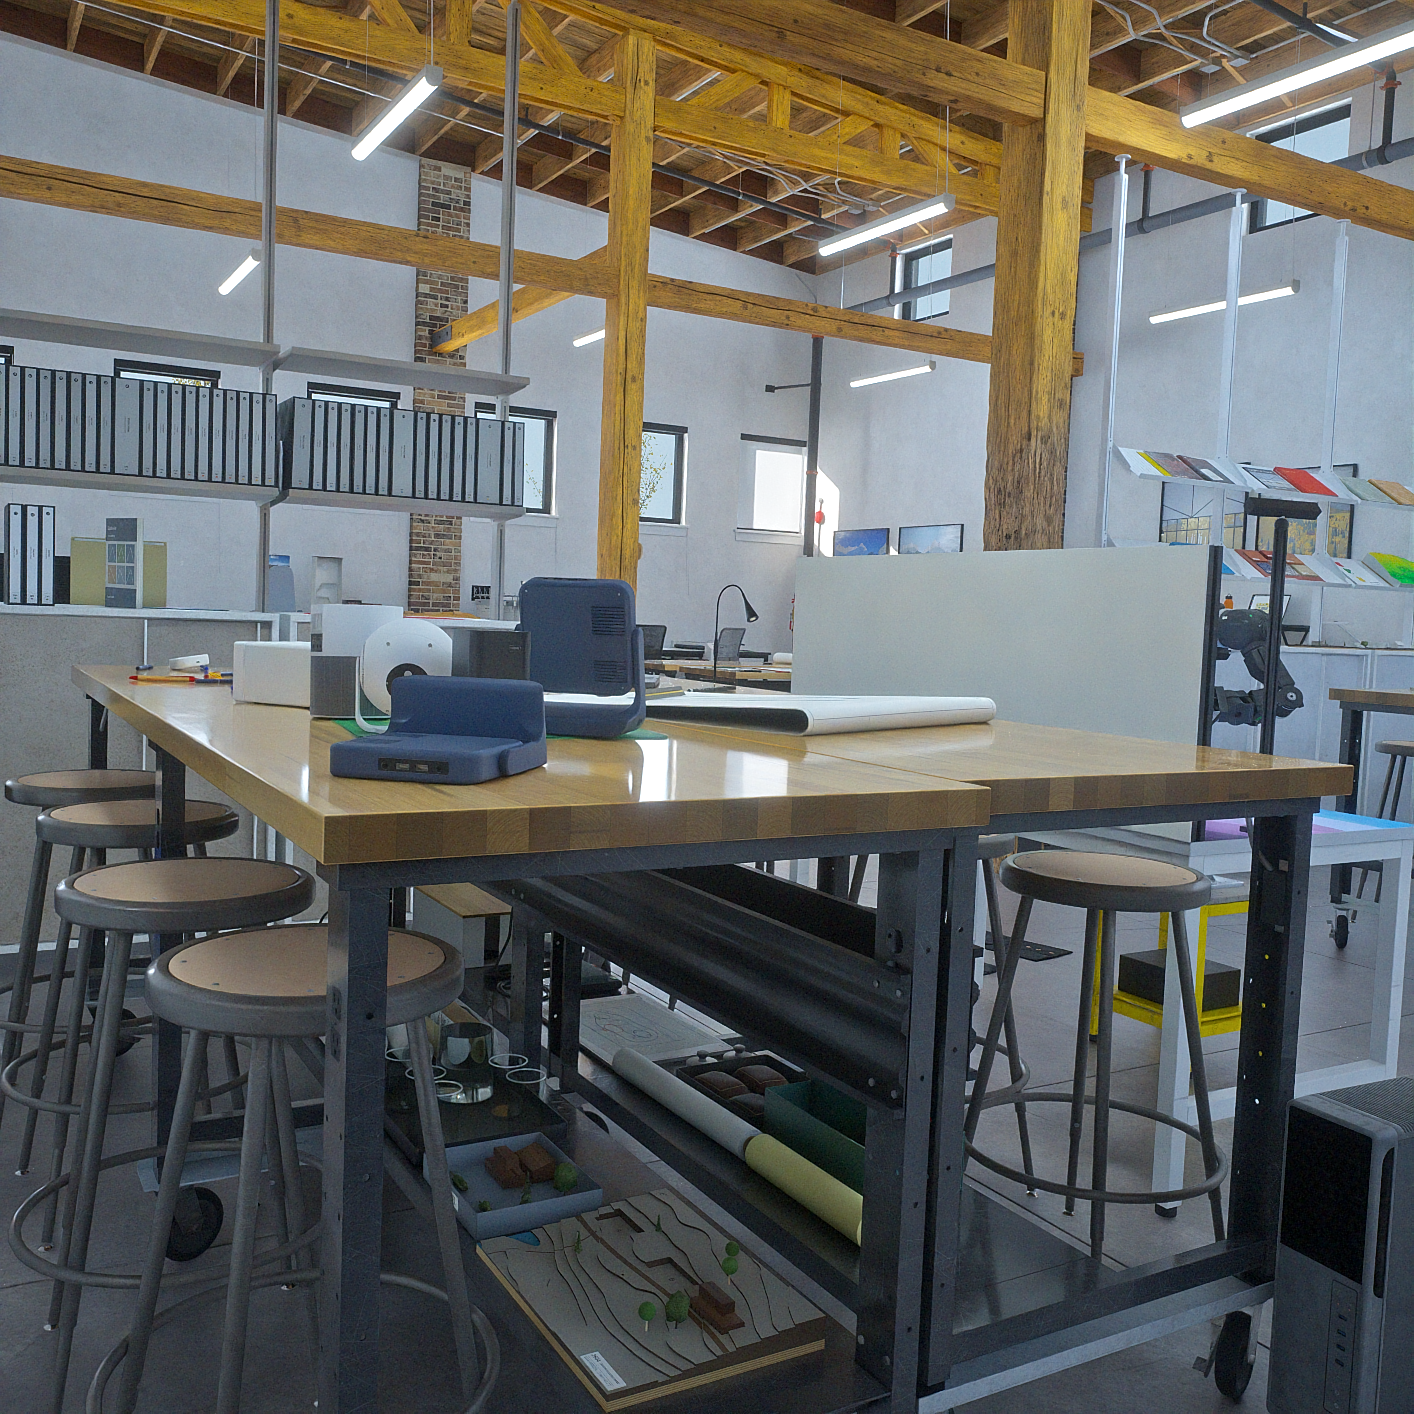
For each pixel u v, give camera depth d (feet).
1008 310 20.145
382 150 42.481
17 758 12.781
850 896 9.163
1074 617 9.289
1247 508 8.729
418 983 4.812
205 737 5.673
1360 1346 5.999
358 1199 4.034
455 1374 6.581
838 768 5.449
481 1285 6.037
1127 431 37.755
